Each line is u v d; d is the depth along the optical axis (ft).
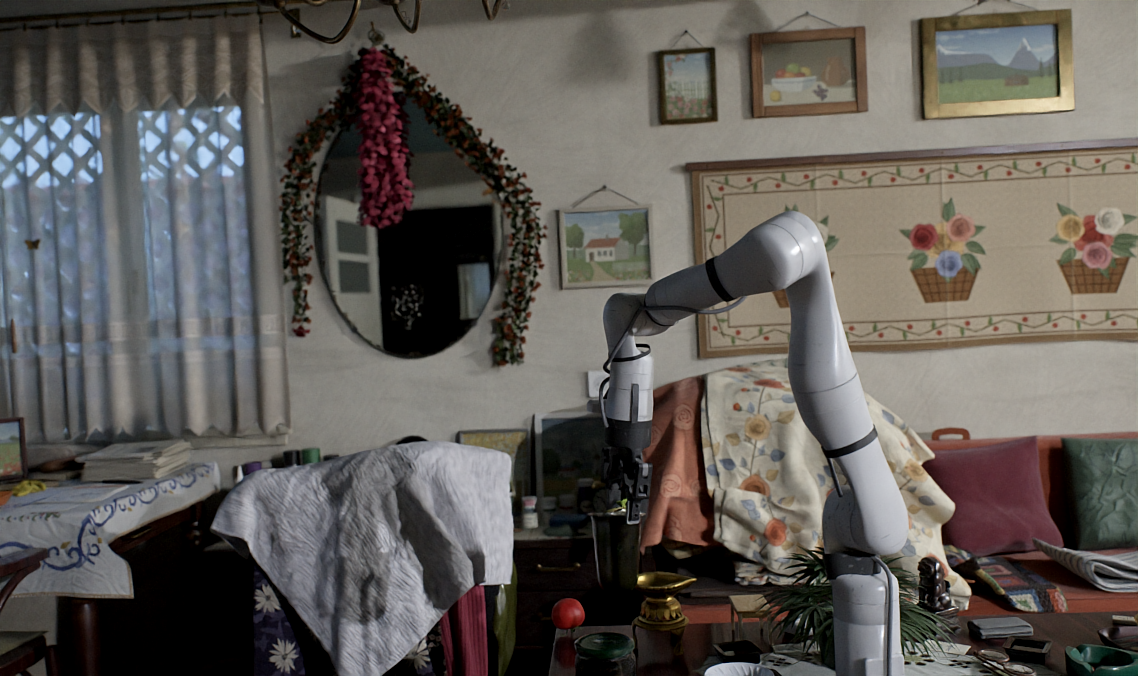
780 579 8.404
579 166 10.671
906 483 8.394
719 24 10.540
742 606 6.016
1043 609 8.227
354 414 10.895
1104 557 8.363
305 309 10.749
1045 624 6.073
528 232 10.576
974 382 10.528
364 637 7.337
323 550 7.482
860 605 4.673
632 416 5.189
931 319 10.470
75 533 7.993
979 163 10.413
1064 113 10.384
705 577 8.826
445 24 10.695
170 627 11.091
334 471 7.561
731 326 10.599
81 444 11.025
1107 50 10.339
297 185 10.673
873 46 10.463
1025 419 10.513
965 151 10.380
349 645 7.316
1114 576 8.564
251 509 7.518
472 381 10.813
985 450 9.879
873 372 10.580
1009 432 10.526
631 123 10.625
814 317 4.510
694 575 8.928
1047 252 10.412
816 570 5.663
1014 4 10.373
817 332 4.495
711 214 10.582
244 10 10.806
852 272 10.534
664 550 10.217
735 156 10.579
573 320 10.731
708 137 10.587
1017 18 10.322
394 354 10.804
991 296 10.467
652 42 10.584
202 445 10.952
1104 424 10.471
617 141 10.640
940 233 10.458
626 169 10.645
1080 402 10.476
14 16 10.530
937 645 5.780
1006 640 5.626
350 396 10.891
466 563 7.438
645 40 10.587
